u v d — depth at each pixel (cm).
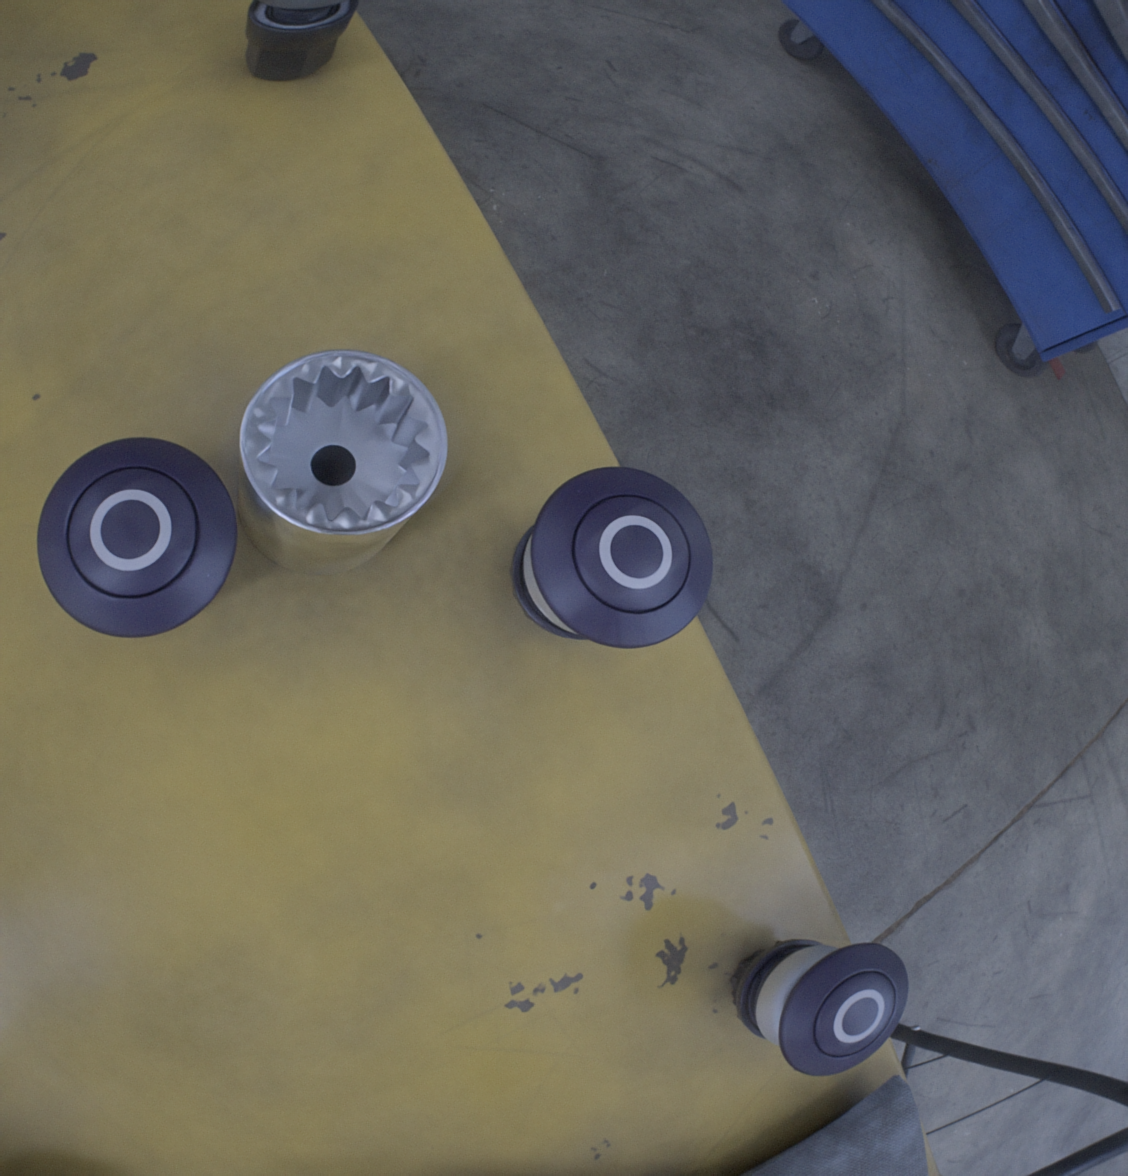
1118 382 179.7
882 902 133.7
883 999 17.3
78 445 17.2
